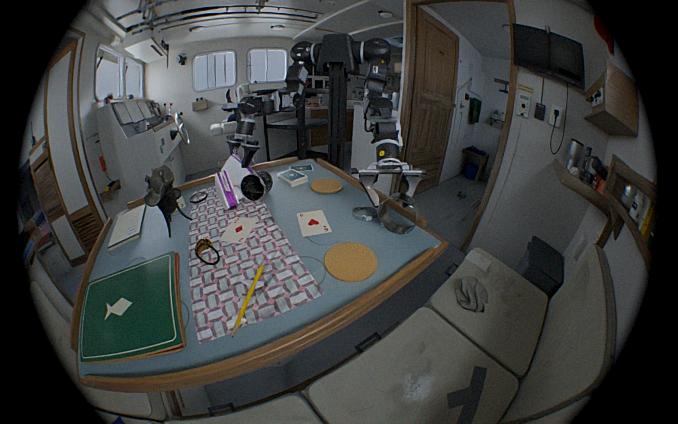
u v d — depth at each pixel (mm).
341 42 571
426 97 1506
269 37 2212
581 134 415
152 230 367
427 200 2016
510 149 862
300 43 625
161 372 117
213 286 270
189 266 296
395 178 1754
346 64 611
